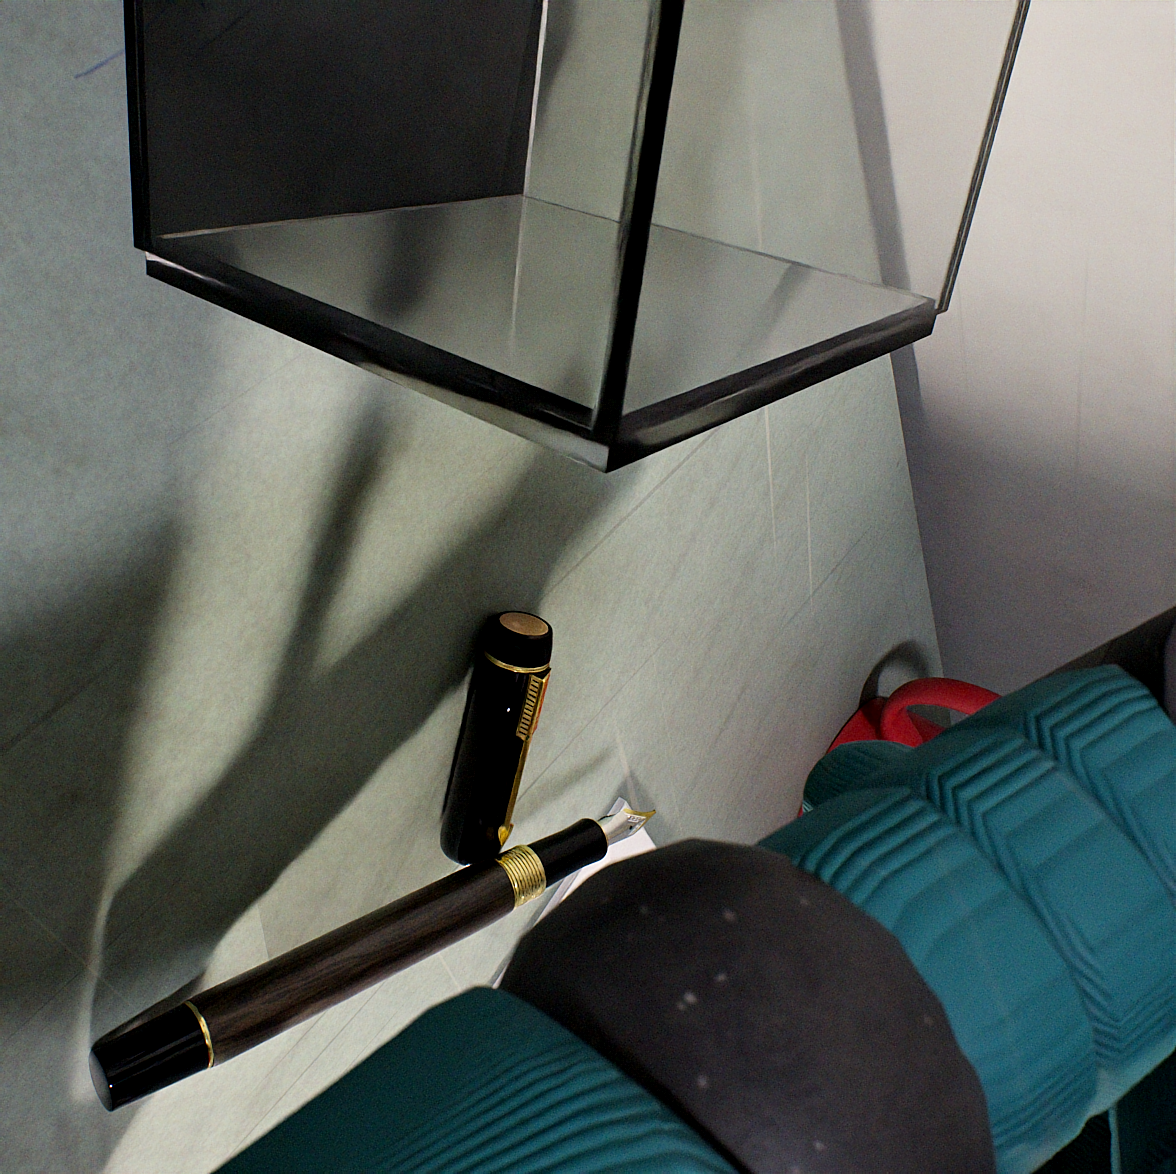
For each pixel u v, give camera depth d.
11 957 0.177
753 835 0.431
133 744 0.180
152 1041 0.197
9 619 0.155
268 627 0.194
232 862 0.209
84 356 0.150
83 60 0.136
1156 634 0.063
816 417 0.337
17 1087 0.188
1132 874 0.053
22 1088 0.189
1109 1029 0.051
